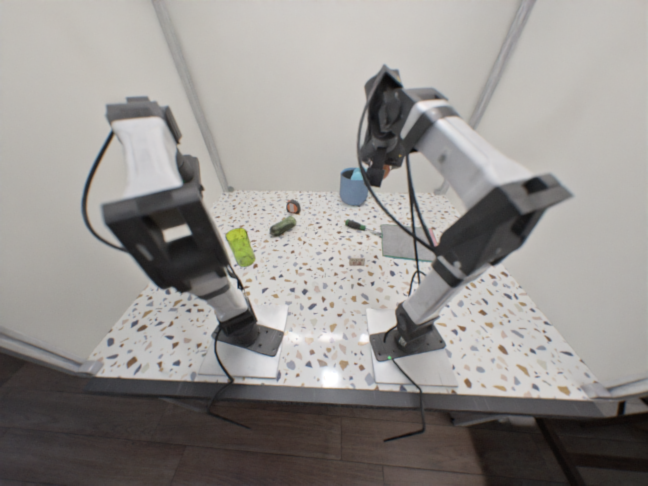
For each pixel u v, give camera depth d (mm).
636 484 829
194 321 613
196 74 859
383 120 354
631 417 817
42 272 450
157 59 734
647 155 427
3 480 848
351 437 937
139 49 664
